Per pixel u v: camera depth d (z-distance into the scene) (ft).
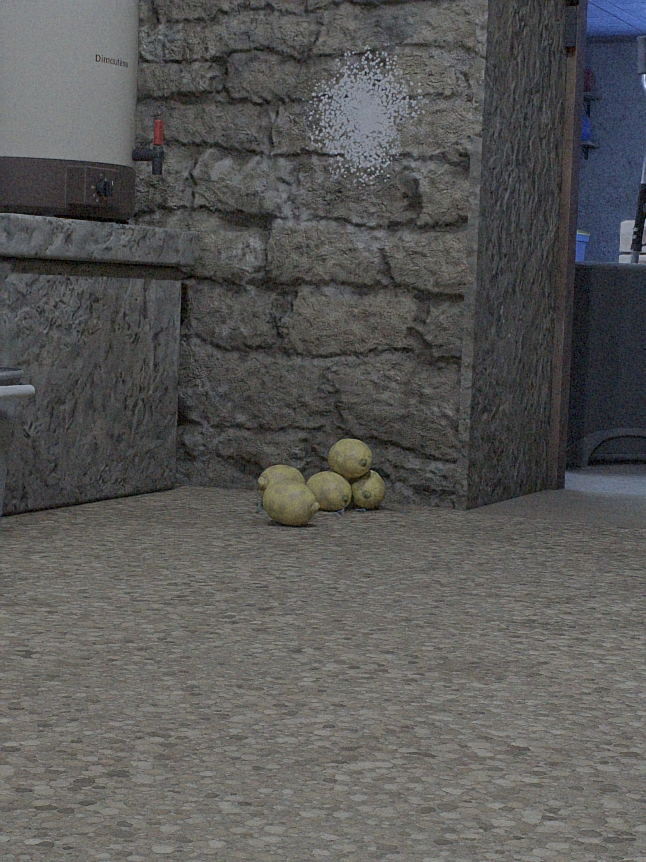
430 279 10.508
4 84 9.677
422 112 10.435
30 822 4.112
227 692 5.517
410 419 10.607
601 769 4.767
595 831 4.205
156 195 11.300
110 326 10.234
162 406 10.826
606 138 41.871
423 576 7.958
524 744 5.006
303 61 10.827
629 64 41.520
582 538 9.446
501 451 10.957
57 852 3.902
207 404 11.240
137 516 9.676
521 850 4.038
